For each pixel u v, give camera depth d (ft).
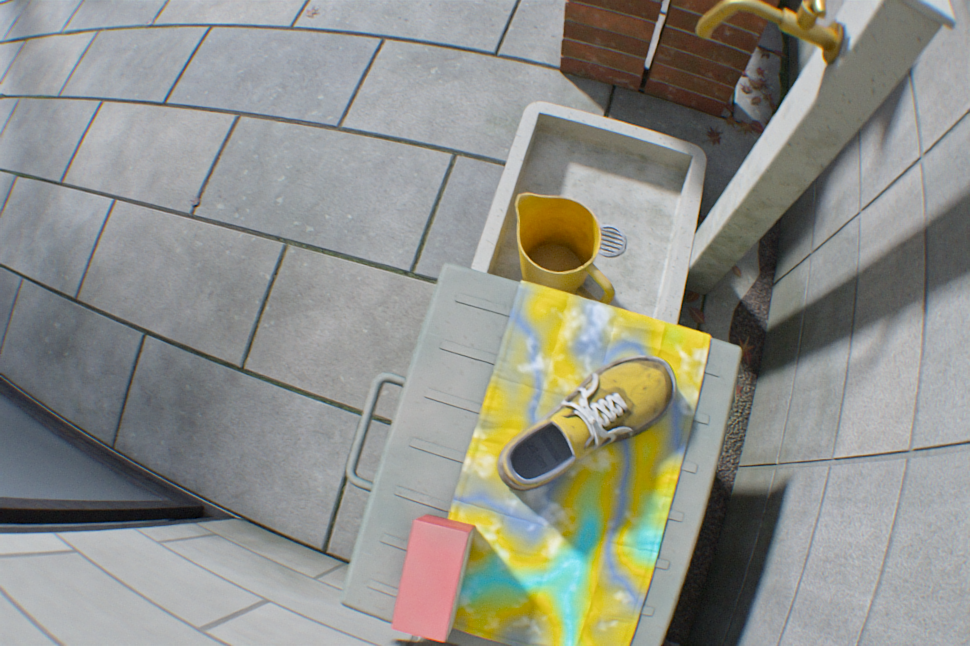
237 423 3.816
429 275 4.019
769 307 3.897
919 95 2.050
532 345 2.425
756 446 3.431
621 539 2.234
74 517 2.220
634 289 3.822
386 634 2.446
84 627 1.221
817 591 2.063
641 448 2.317
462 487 2.301
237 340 3.953
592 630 2.149
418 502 2.298
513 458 2.219
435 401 2.393
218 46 4.630
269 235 4.147
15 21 5.225
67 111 4.601
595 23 3.704
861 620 1.641
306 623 2.212
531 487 2.193
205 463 3.753
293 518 3.660
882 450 1.951
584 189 3.994
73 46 4.871
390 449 2.352
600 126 3.836
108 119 4.517
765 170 2.321
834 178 3.097
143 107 4.513
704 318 3.894
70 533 1.847
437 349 2.441
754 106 4.304
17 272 4.196
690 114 4.283
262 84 4.477
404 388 2.413
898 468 1.788
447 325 2.463
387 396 3.841
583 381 2.361
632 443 2.323
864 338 2.367
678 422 2.335
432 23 4.550
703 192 4.123
